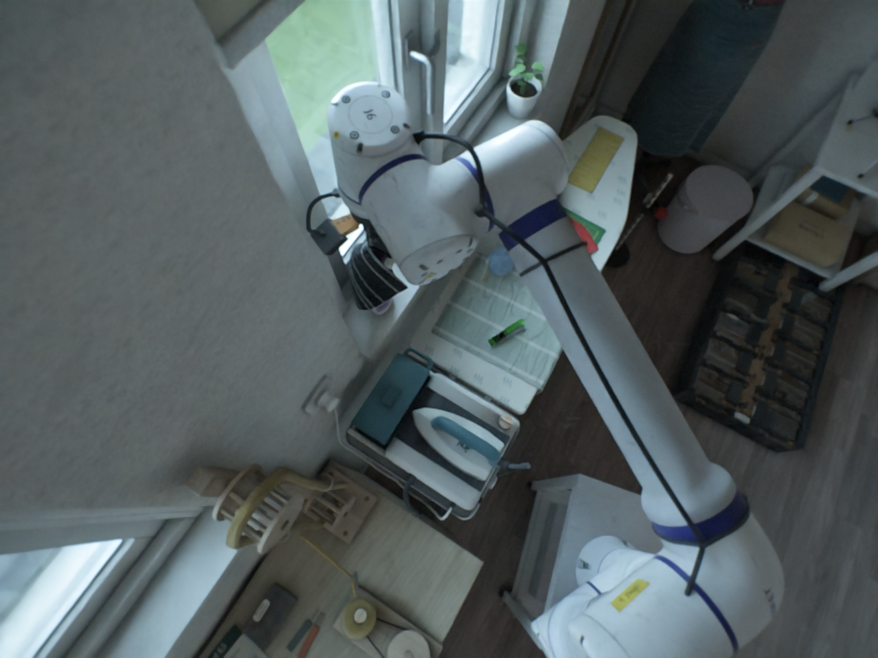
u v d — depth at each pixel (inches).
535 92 51.79
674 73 74.42
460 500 42.59
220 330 21.98
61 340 14.65
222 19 15.66
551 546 65.12
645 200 80.99
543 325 52.34
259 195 19.52
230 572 42.84
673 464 21.26
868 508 79.17
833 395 86.04
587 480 53.83
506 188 21.25
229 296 21.25
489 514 78.24
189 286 18.57
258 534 25.54
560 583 50.07
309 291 28.09
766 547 21.12
